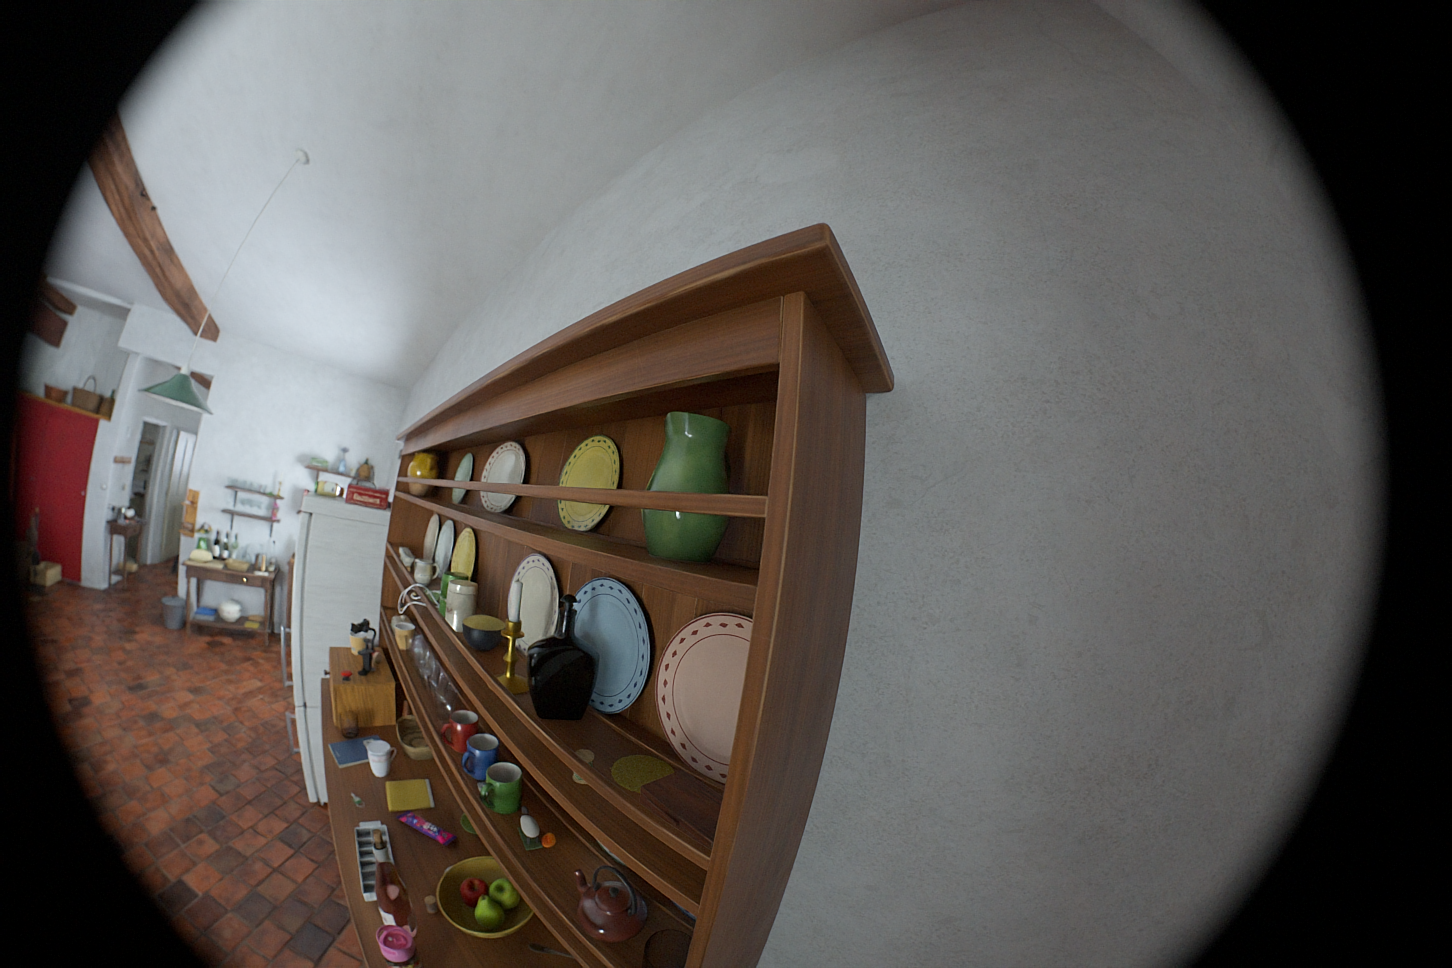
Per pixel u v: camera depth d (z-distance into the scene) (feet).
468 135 3.093
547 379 1.789
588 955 0.931
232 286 4.474
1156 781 0.487
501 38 1.970
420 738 3.503
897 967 0.732
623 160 3.756
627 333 1.337
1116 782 0.592
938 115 1.459
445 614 2.749
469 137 3.125
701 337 1.154
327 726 2.870
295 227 3.683
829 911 1.031
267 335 6.978
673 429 1.409
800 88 2.265
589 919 1.071
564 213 4.650
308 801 3.183
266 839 1.965
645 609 2.053
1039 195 1.097
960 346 1.322
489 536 3.620
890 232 1.598
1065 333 1.035
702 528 1.312
